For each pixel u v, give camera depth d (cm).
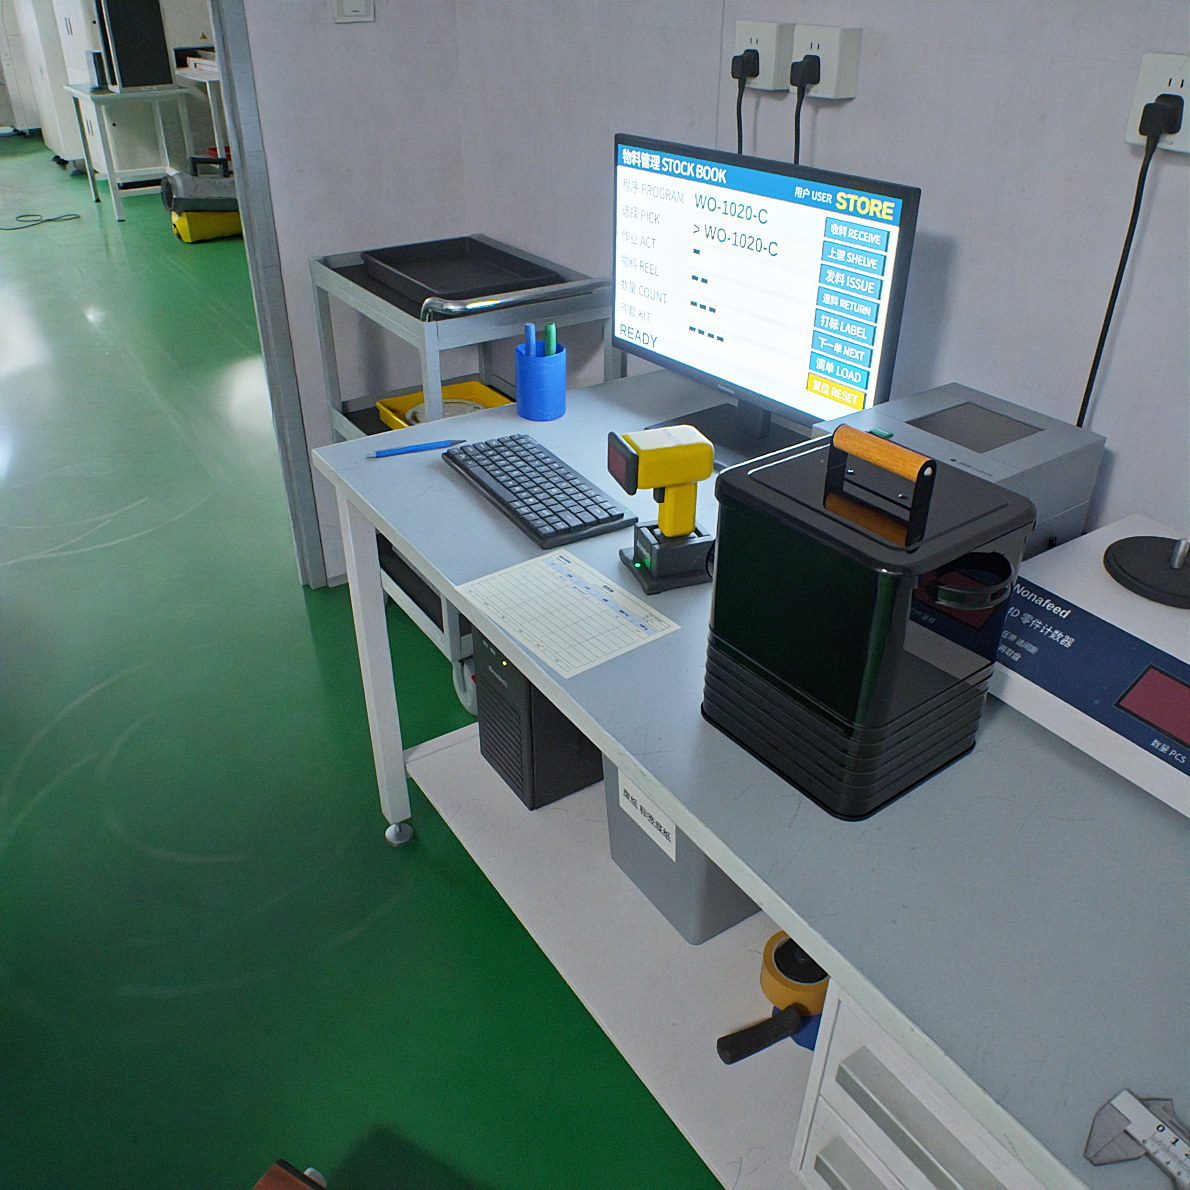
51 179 776.1
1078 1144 58.6
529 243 213.2
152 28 597.4
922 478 75.0
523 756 157.2
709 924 138.7
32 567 264.3
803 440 143.8
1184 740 81.4
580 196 192.5
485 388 226.3
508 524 124.9
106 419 351.5
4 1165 130.2
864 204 111.5
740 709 87.9
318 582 255.0
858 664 74.5
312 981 156.4
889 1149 76.4
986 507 76.5
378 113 211.9
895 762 80.8
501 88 204.7
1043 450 102.9
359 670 226.1
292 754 201.9
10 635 237.1
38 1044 145.9
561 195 197.8
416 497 131.1
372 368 237.6
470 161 224.2
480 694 165.0
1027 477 99.7
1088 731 86.2
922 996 67.6
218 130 639.3
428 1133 135.7
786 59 138.0
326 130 207.6
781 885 76.0
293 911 168.2
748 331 132.1
